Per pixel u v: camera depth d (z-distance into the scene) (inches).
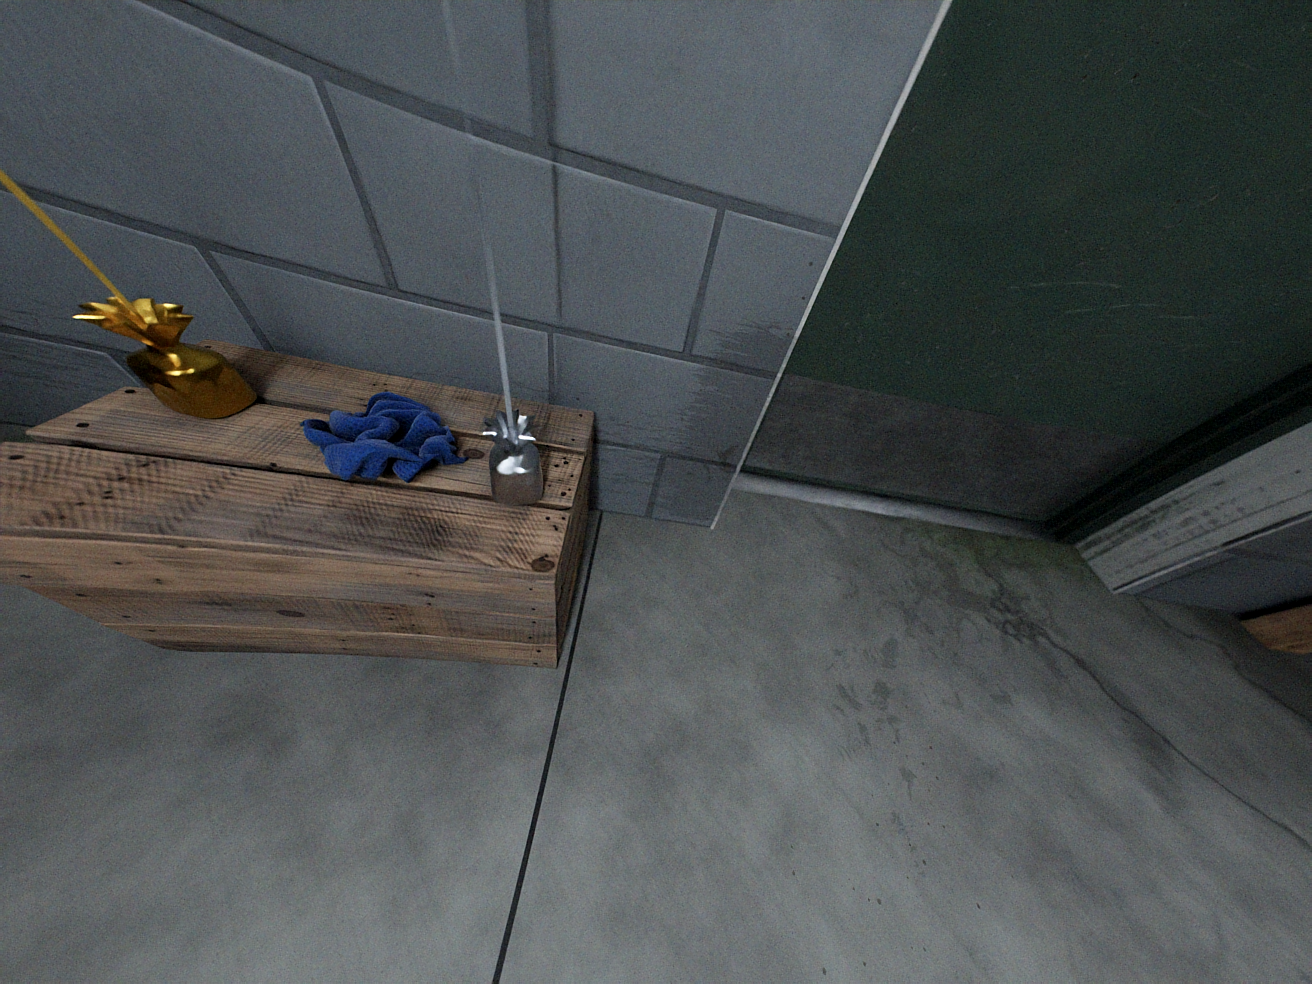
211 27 17.10
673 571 33.80
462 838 21.58
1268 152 25.13
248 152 19.34
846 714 29.27
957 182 25.24
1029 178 25.20
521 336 24.51
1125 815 29.38
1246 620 43.05
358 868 20.51
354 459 17.88
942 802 27.14
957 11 21.04
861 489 44.41
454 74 17.04
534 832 22.17
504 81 17.05
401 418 21.86
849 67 16.44
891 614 35.49
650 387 26.73
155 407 20.30
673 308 22.97
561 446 23.89
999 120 23.50
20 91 19.07
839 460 41.37
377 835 21.20
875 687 30.99
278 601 20.49
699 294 22.45
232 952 18.91
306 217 20.81
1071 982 23.67
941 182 25.23
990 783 28.54
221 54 17.46
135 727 22.52
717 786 24.98
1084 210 26.36
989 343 32.22
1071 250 27.81
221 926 19.24
